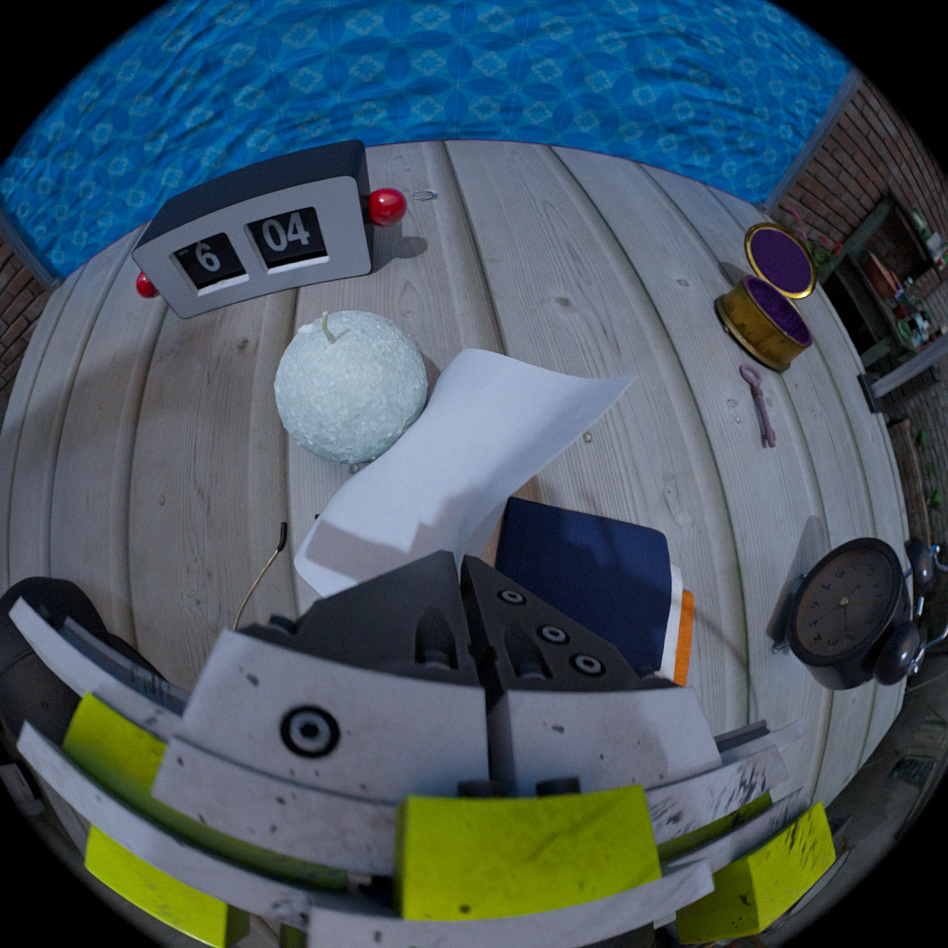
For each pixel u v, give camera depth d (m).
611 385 0.116
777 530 0.216
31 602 0.097
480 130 0.312
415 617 0.069
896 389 1.231
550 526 0.192
